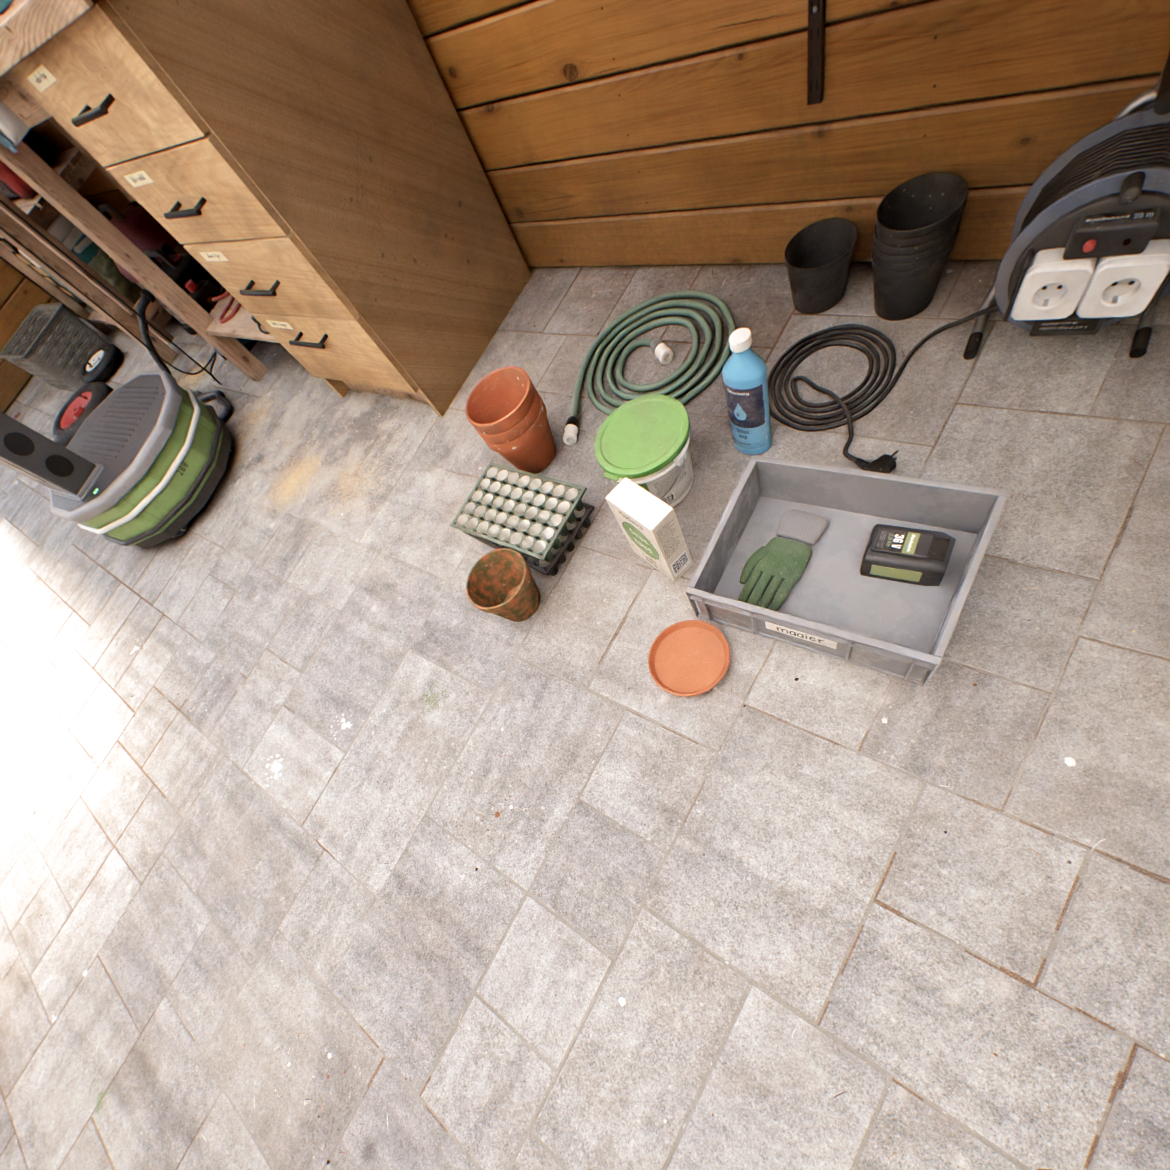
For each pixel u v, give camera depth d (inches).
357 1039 39.21
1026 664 31.02
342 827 46.41
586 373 53.93
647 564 43.40
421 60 45.61
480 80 46.72
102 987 51.10
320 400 72.65
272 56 38.03
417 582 53.17
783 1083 28.85
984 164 35.61
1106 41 28.80
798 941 30.76
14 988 56.02
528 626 45.94
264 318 58.65
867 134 37.17
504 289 60.94
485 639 47.30
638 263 55.58
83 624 77.28
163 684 64.29
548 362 56.82
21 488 106.66
